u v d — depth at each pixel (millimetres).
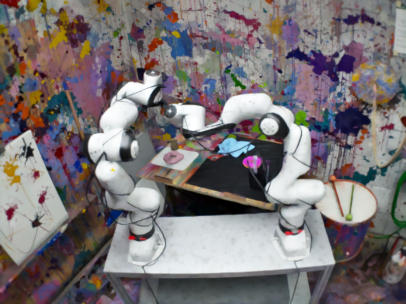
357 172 2070
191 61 2151
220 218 1709
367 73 1597
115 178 1164
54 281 1999
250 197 1713
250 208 2743
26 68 1529
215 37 1960
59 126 1846
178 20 1995
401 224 2022
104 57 2098
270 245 1516
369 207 1769
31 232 1689
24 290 1747
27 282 1770
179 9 1940
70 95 1881
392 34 1435
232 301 1751
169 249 1560
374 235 2292
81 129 2025
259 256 1467
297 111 2019
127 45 2271
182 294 1826
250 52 1920
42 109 1701
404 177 1798
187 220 1720
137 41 2242
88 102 2073
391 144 1827
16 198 1549
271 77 1960
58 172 1911
